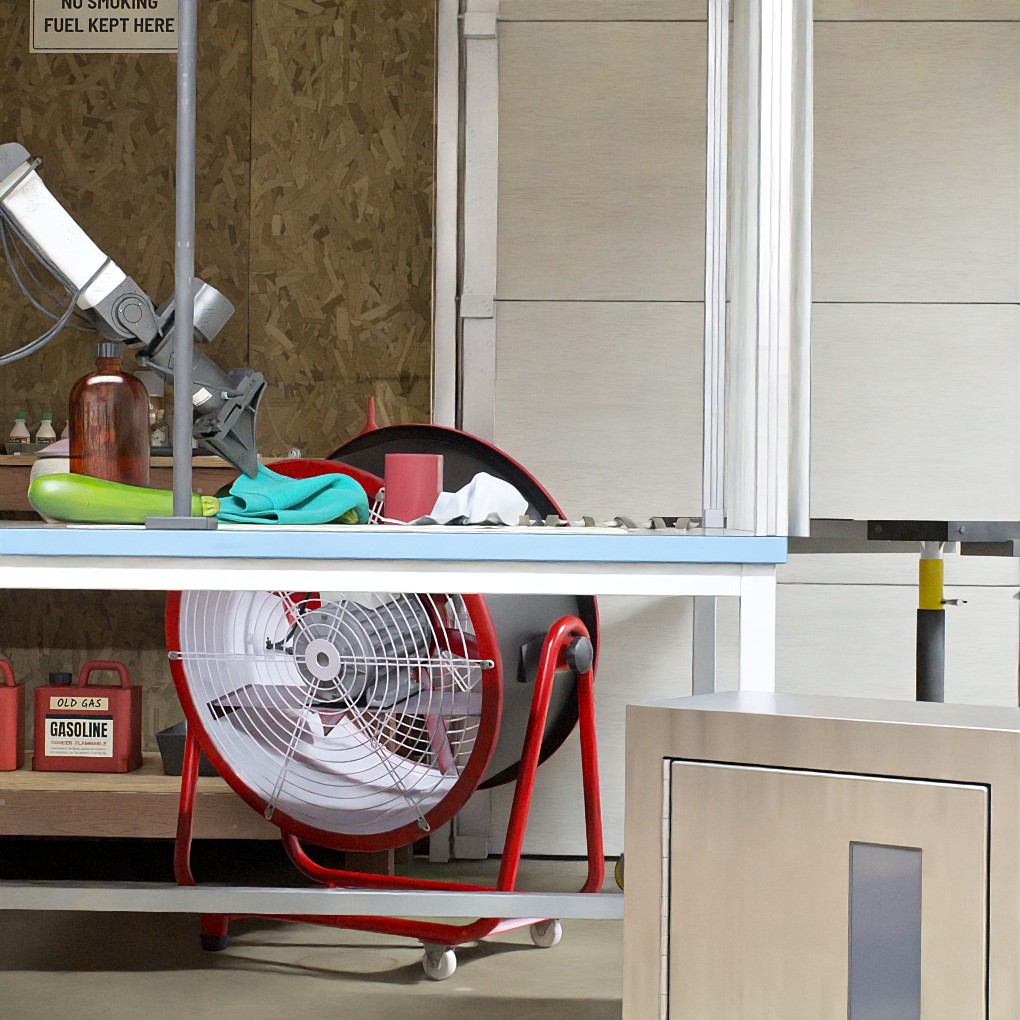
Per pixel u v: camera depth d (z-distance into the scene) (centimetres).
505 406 485.3
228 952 381.3
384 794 394.0
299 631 373.1
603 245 484.3
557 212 484.8
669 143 483.7
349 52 494.7
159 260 496.7
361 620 368.7
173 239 496.5
